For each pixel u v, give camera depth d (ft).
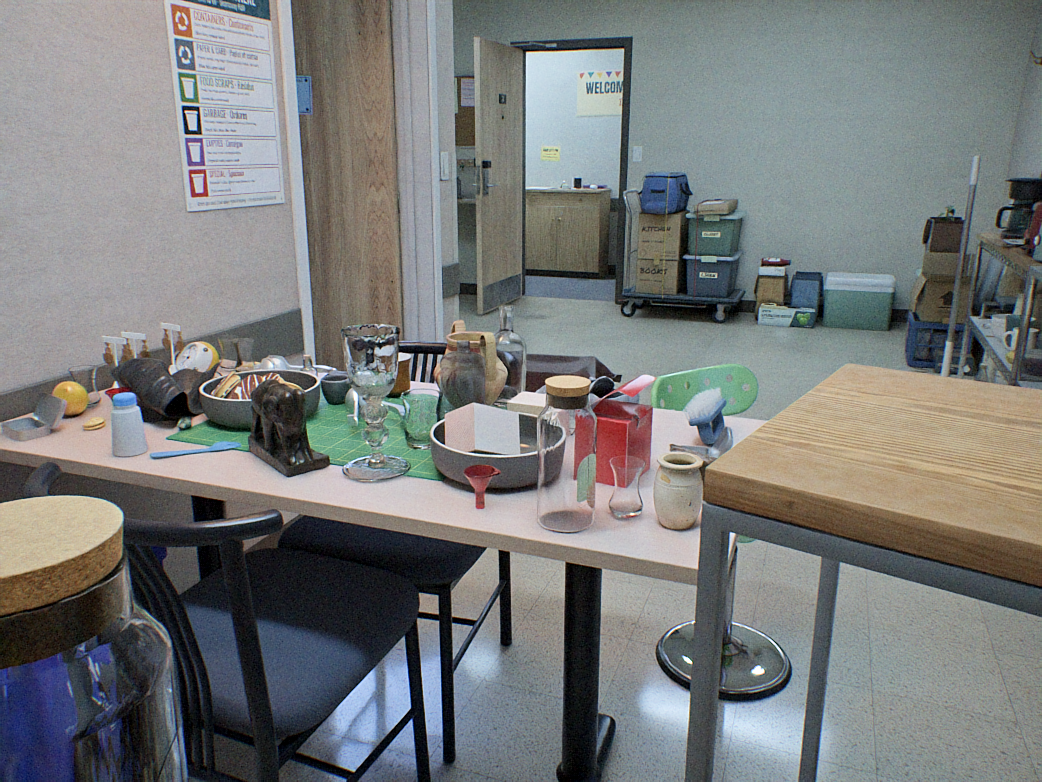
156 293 6.995
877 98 20.189
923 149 20.116
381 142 11.386
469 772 5.905
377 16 10.968
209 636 4.801
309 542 5.868
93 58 6.227
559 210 27.913
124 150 6.556
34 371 5.995
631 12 21.651
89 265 6.347
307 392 5.633
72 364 6.287
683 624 7.622
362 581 5.324
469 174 24.267
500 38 22.991
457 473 4.562
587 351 18.128
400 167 11.546
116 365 6.289
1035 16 18.810
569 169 28.863
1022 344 9.332
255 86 7.896
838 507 2.411
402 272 11.937
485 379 5.481
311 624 4.886
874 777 5.888
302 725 4.319
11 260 5.757
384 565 5.671
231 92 7.600
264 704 4.032
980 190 19.918
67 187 6.111
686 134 21.905
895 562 2.350
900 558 2.339
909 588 8.398
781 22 20.507
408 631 5.366
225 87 7.522
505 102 21.968
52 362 6.125
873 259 21.084
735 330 20.247
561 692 6.768
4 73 5.618
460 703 6.631
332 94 11.438
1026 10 18.835
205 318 7.566
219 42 7.402
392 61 11.556
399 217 11.761
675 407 6.855
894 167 20.421
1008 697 6.771
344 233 11.909
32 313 5.939
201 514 6.208
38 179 5.892
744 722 6.429
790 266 21.808
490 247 21.960
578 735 5.485
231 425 5.500
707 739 2.846
